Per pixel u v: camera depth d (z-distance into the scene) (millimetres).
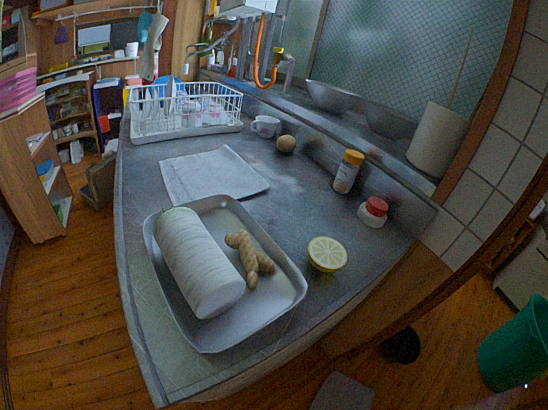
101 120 1591
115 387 522
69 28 893
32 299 581
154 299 224
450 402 665
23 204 630
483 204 297
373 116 492
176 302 228
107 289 852
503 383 593
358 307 646
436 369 841
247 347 211
